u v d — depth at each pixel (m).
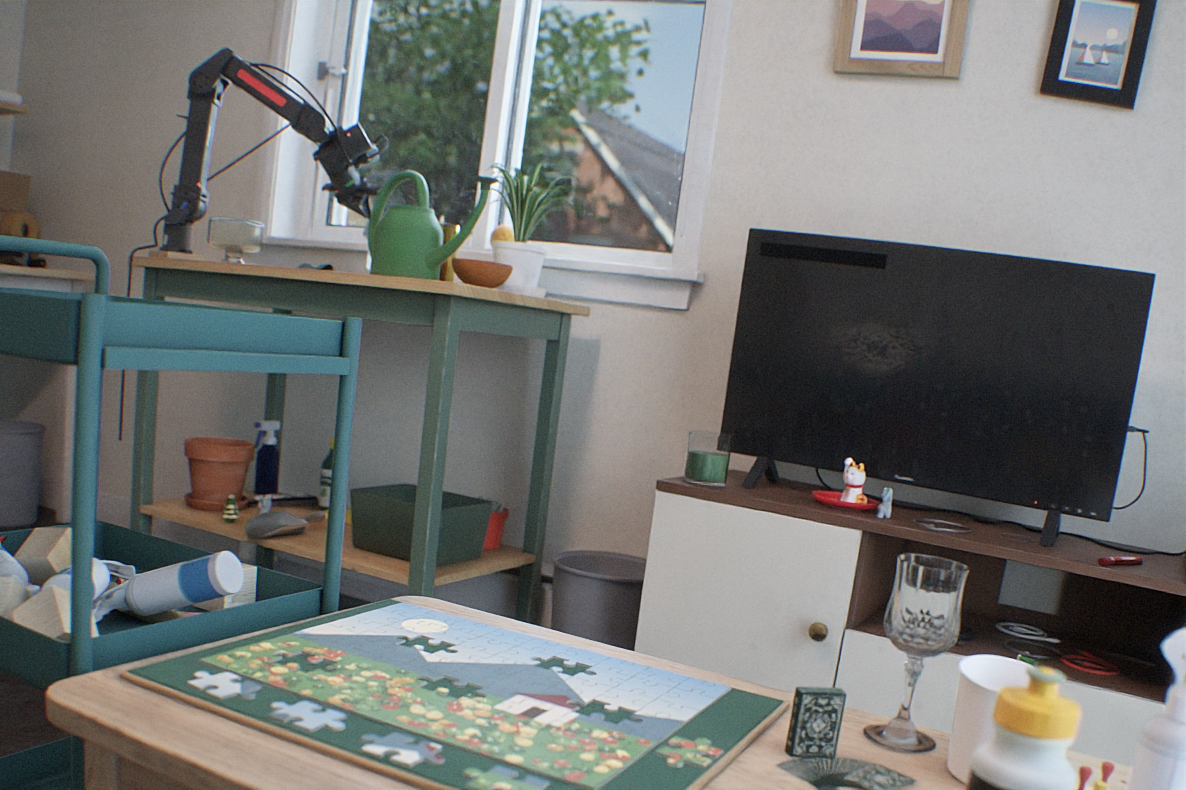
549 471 2.319
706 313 2.242
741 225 2.183
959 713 0.852
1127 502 1.932
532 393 2.447
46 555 1.108
